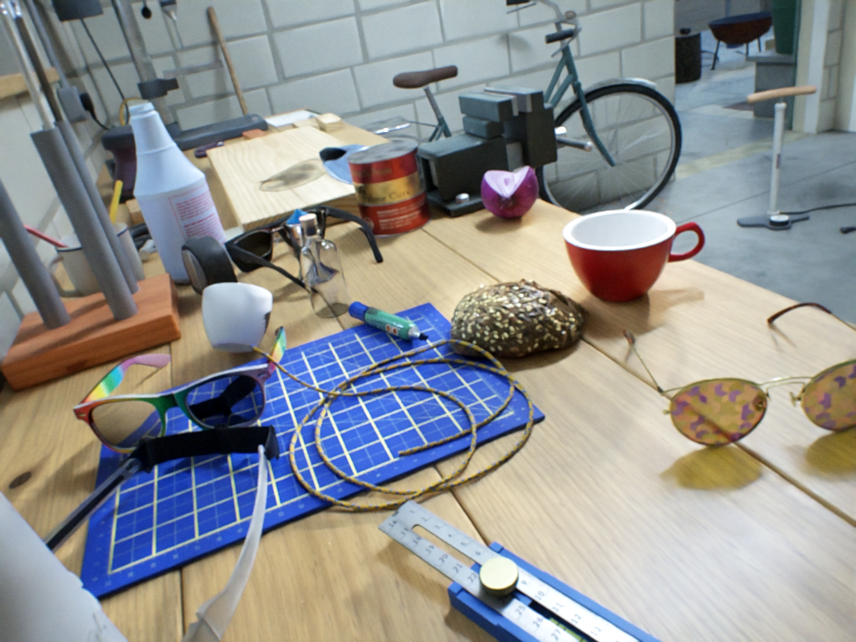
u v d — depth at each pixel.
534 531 0.345
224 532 0.382
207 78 2.452
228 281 0.716
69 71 1.830
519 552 0.334
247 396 0.470
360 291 0.677
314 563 0.352
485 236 0.757
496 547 0.323
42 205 1.024
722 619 0.281
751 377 0.429
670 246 0.524
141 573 0.365
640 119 3.268
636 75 3.160
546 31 2.901
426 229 0.817
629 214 0.577
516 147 0.891
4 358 0.670
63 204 0.592
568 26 2.933
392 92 2.739
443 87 2.814
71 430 0.528
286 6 2.463
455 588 0.306
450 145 0.861
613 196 3.381
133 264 0.784
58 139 0.571
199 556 0.370
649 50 3.138
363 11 2.577
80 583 0.167
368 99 2.710
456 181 0.853
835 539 0.307
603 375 0.462
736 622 0.279
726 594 0.292
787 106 4.130
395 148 0.811
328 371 0.532
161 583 0.360
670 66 3.218
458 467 0.402
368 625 0.311
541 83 2.987
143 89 1.737
